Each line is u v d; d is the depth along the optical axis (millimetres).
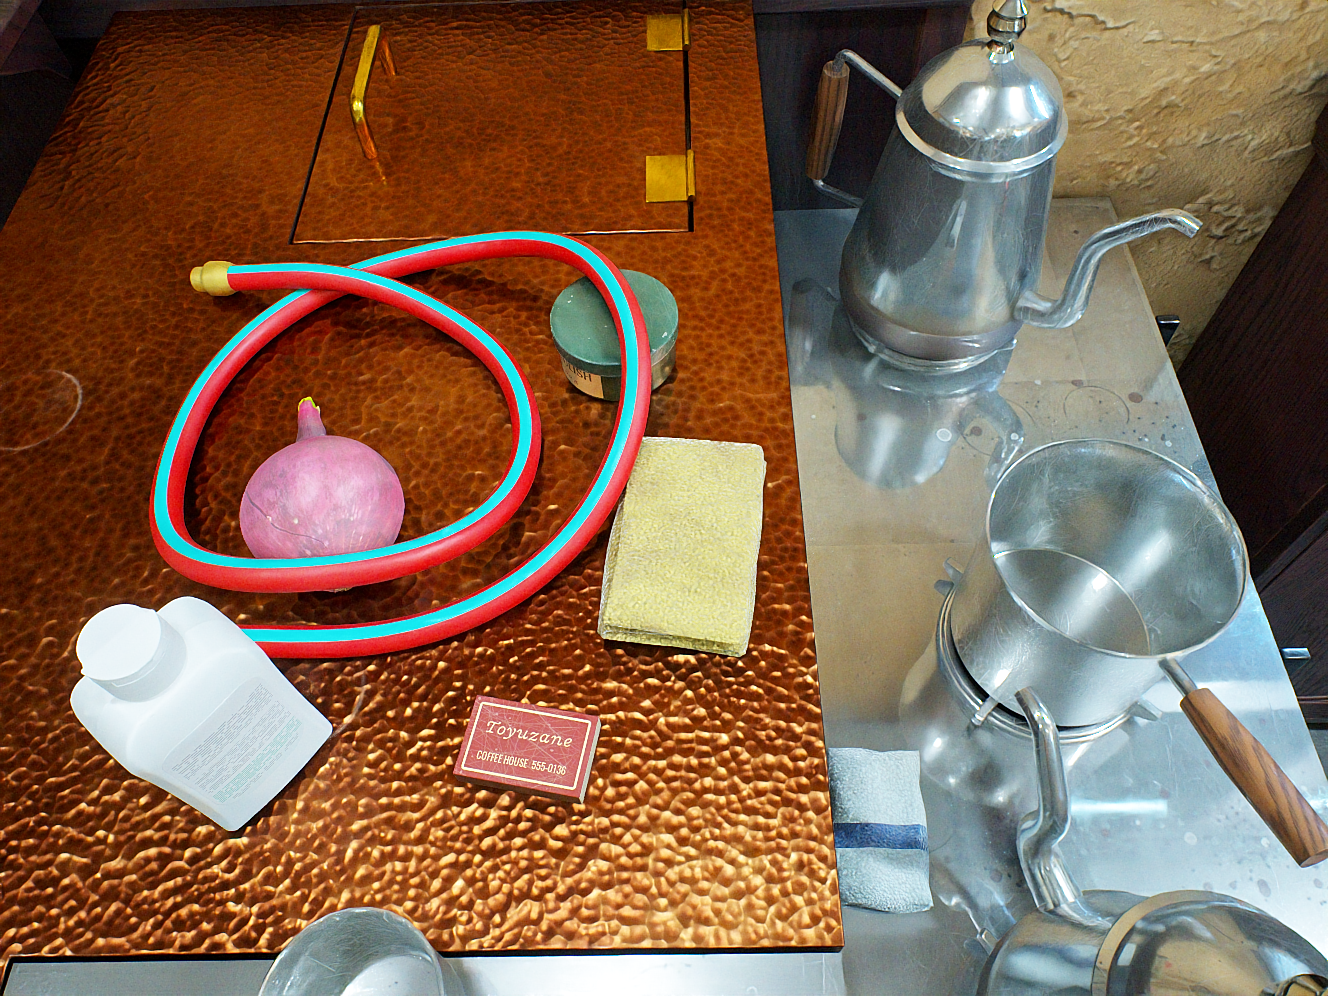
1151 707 648
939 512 760
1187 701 531
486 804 421
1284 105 866
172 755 349
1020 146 667
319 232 618
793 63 817
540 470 514
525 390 525
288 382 552
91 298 593
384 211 626
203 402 530
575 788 412
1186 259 1024
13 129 866
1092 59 824
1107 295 875
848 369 840
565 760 418
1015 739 662
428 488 510
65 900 405
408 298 557
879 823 620
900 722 671
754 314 568
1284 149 907
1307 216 915
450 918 396
